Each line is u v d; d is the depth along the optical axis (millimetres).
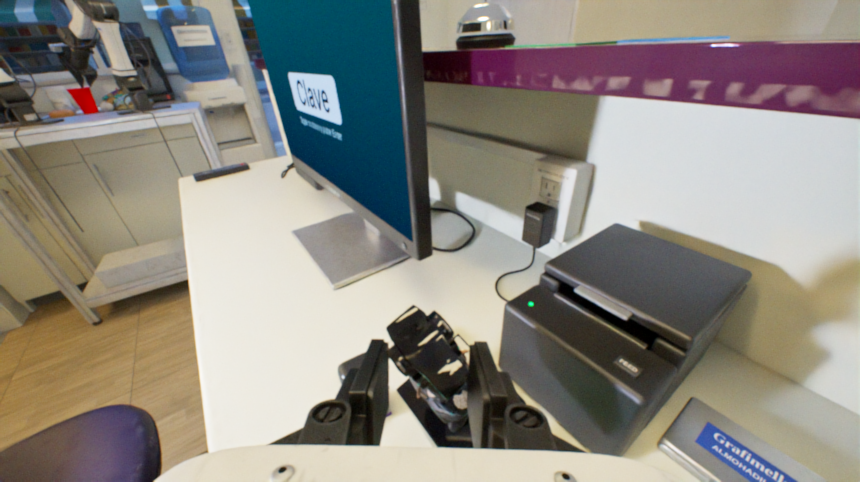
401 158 328
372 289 514
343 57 353
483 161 619
